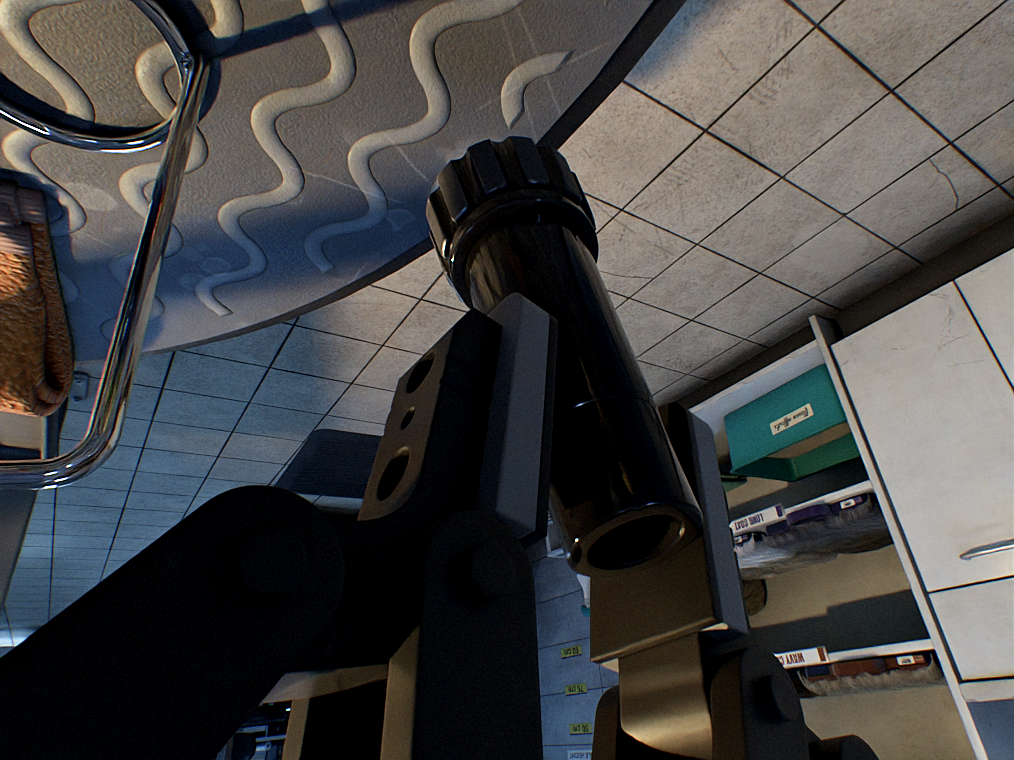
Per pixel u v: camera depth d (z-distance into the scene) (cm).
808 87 92.7
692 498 7.7
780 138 101.1
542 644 289.4
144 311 11.8
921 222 124.1
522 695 5.0
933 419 122.4
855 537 146.2
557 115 18.7
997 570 108.7
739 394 169.7
